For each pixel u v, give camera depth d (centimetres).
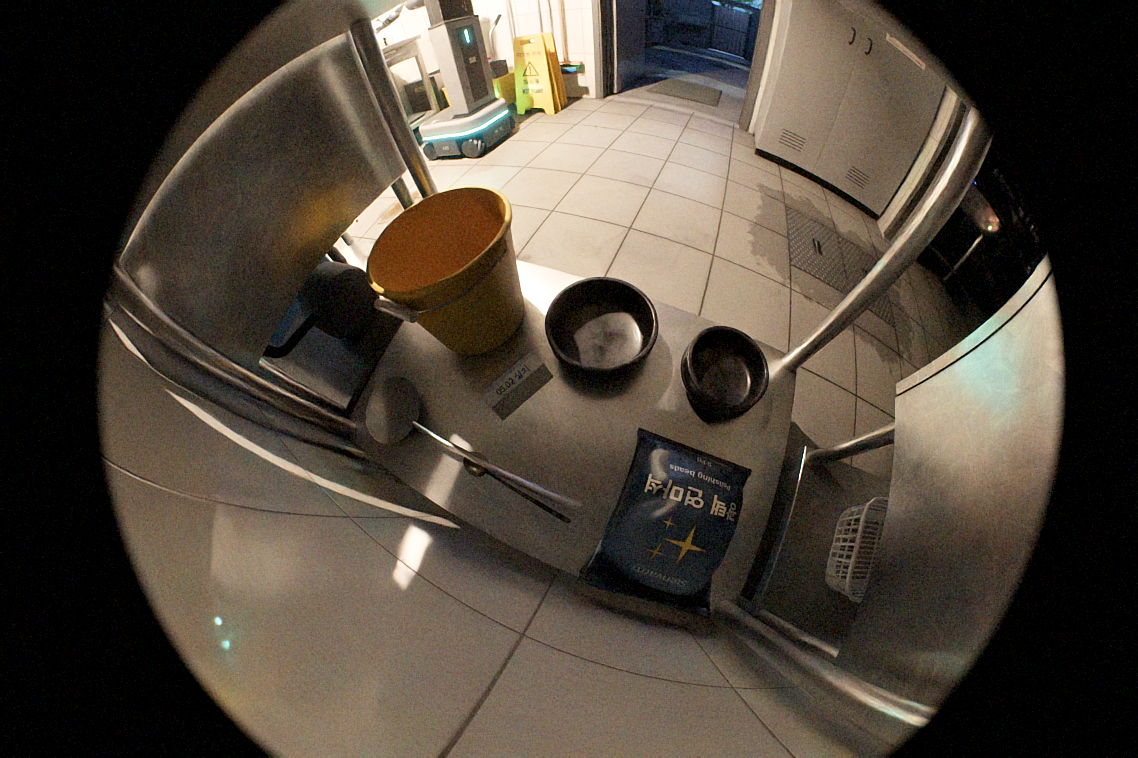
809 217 99.9
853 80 41.5
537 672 17.3
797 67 56.5
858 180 90.6
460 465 49.8
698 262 88.6
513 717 10.7
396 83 119.3
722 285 85.0
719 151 120.0
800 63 53.3
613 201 101.5
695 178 107.9
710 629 39.2
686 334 56.7
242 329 27.5
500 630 22.4
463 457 50.3
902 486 20.8
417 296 34.7
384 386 53.9
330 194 34.5
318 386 63.2
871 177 82.7
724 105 159.2
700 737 10.2
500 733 8.7
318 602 11.6
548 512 46.3
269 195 22.7
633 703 15.4
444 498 47.7
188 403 13.4
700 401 47.8
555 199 103.6
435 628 17.7
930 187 49.4
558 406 52.8
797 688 16.1
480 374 55.9
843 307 34.1
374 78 21.8
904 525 17.8
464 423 52.5
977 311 81.2
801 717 9.8
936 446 16.7
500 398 51.2
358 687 7.0
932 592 8.5
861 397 69.0
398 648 12.7
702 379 52.1
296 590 10.8
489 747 7.1
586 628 29.9
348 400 61.1
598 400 52.9
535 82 122.9
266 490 18.2
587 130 129.9
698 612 35.4
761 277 86.1
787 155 107.5
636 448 49.0
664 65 231.0
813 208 103.0
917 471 18.9
